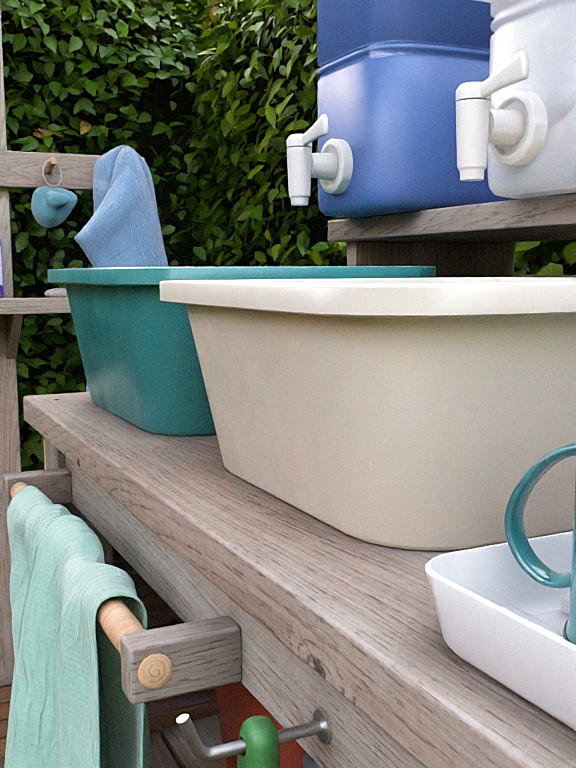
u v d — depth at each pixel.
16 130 2.311
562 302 0.395
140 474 0.606
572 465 0.447
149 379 0.735
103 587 0.580
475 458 0.419
